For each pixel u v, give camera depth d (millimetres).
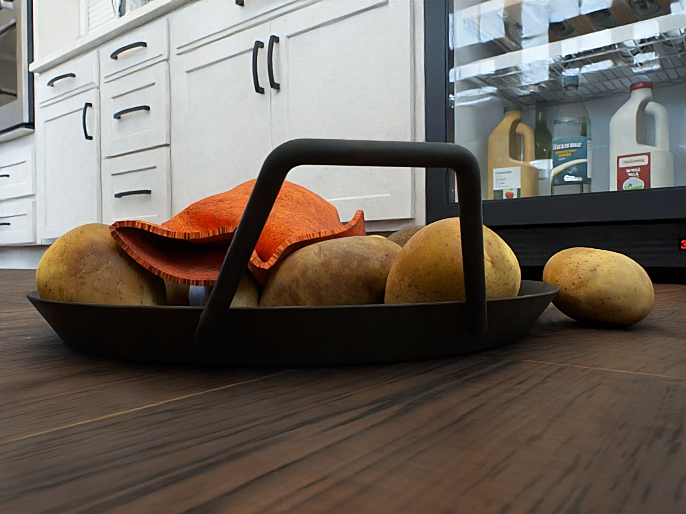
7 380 260
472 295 267
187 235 355
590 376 258
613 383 244
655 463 151
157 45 1865
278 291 360
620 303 397
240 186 484
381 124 1313
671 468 148
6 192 2667
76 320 300
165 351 284
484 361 295
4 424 192
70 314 299
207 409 208
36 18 2482
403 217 1268
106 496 133
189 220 479
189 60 1757
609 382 245
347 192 1379
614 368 275
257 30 1560
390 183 1289
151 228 353
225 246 437
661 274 1395
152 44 1883
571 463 152
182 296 470
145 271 369
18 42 2489
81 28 2613
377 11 1316
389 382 249
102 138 2138
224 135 1669
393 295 324
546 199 1066
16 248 2833
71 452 164
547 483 139
